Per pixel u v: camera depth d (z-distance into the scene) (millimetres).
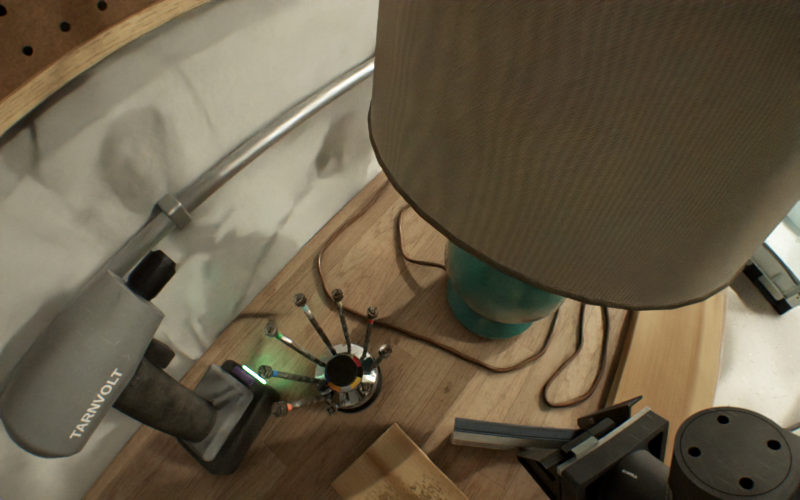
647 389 320
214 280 352
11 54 100
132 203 228
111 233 222
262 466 314
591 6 58
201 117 246
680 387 316
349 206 504
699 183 74
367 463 285
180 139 239
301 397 355
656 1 50
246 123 288
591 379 350
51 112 146
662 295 112
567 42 67
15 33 97
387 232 475
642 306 117
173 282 302
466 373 364
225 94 253
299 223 438
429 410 344
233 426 286
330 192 462
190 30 197
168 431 224
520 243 118
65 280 200
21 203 151
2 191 137
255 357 381
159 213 255
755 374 1098
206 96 239
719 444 112
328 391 318
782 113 52
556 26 66
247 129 293
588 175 87
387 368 371
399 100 127
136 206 232
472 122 100
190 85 222
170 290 302
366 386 251
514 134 92
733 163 66
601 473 187
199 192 257
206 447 265
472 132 102
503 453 315
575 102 75
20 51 103
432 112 112
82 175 183
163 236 245
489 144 100
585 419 298
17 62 105
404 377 365
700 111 61
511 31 74
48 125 148
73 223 190
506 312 287
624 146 76
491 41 80
